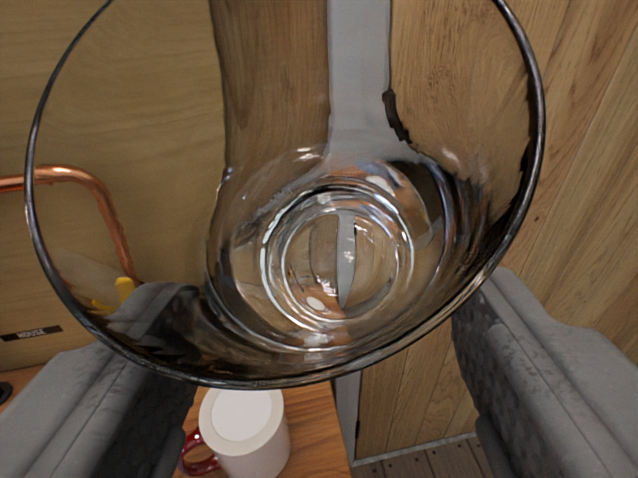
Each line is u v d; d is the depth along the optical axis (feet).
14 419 0.175
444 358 2.672
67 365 0.205
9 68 0.945
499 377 0.228
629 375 0.173
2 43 0.910
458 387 3.037
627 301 2.670
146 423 0.220
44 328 1.546
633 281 2.500
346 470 1.342
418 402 3.067
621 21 1.298
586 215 1.947
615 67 1.412
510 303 0.232
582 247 2.126
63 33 0.922
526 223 1.890
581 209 1.908
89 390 0.190
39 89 0.989
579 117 1.529
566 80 1.405
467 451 3.726
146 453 0.222
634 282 2.512
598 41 1.329
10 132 1.042
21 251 1.292
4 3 0.863
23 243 1.274
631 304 2.713
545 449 0.179
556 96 1.441
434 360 2.646
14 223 1.220
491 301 0.237
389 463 3.668
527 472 0.196
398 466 3.646
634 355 3.382
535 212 1.850
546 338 0.198
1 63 0.935
